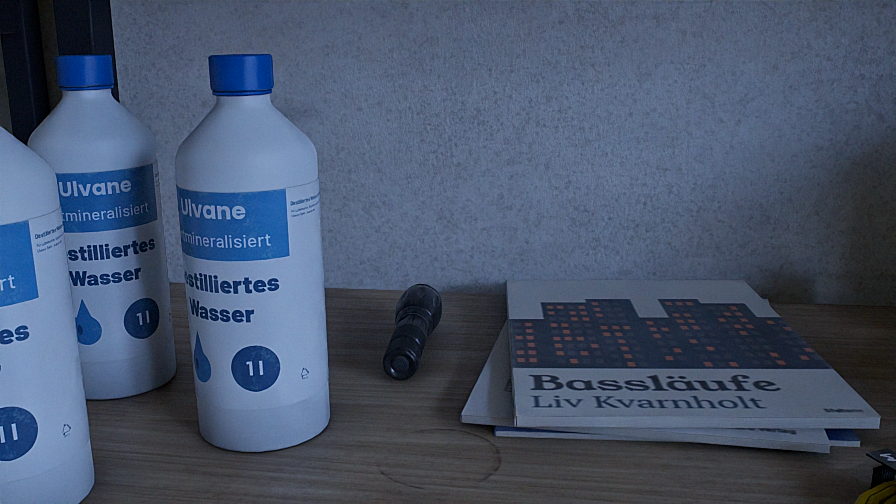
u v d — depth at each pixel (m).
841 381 0.585
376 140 0.884
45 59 0.917
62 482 0.462
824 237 0.839
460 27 0.843
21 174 0.425
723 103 0.823
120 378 0.611
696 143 0.836
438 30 0.847
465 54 0.849
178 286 0.890
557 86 0.843
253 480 0.501
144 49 0.898
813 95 0.808
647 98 0.832
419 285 0.747
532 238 0.884
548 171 0.865
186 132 0.913
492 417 0.570
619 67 0.829
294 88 0.884
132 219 0.594
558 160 0.861
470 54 0.848
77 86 0.583
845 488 0.482
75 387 0.468
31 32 0.880
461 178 0.880
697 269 0.866
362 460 0.524
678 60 0.819
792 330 0.685
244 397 0.523
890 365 0.657
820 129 0.815
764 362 0.621
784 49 0.802
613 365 0.620
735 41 0.807
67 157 0.568
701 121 0.830
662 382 0.589
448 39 0.848
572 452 0.530
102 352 0.603
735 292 0.786
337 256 0.922
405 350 0.635
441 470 0.511
